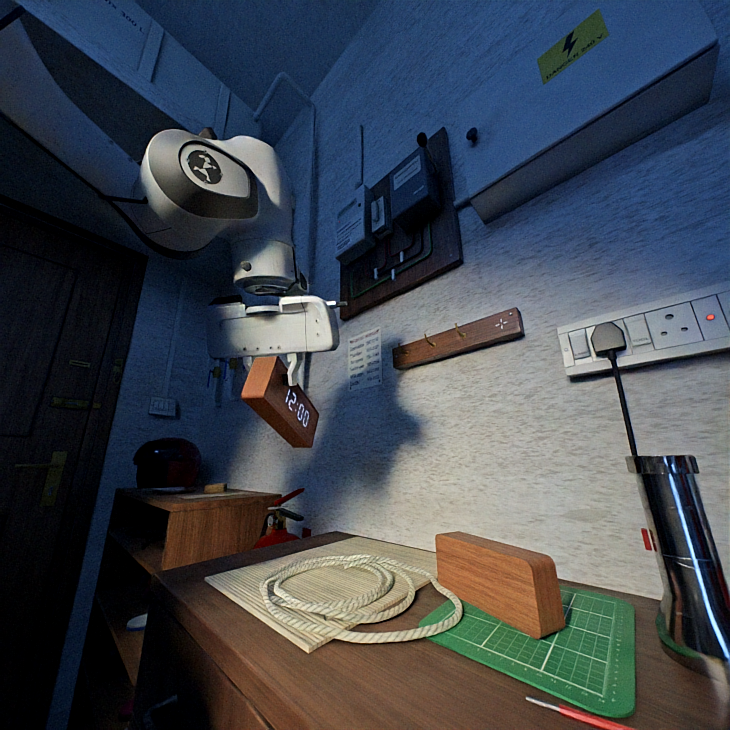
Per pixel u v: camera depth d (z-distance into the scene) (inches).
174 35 48.80
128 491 43.83
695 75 15.62
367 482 28.89
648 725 7.59
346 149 43.94
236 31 48.42
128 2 40.10
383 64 41.36
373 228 31.89
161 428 59.57
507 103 21.83
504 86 22.30
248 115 52.40
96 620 45.44
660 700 8.38
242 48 50.40
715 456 14.22
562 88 19.17
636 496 15.82
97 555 49.29
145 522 52.13
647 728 7.51
